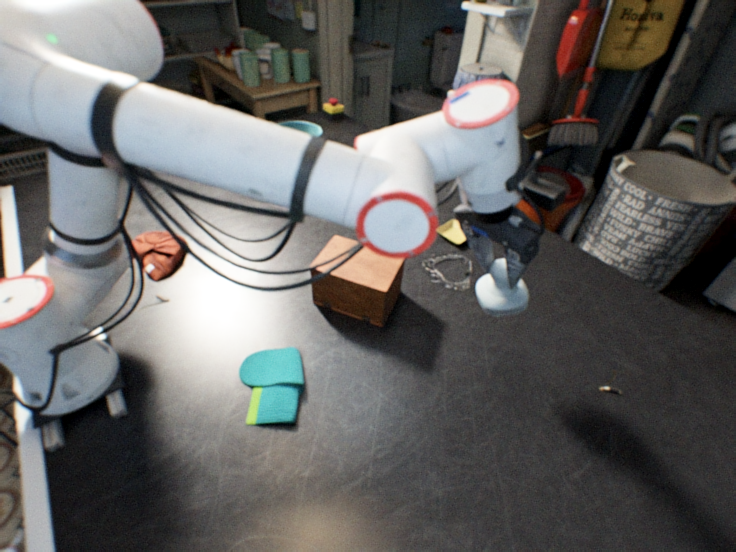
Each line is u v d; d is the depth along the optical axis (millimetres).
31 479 619
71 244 625
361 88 2728
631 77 1585
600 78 1706
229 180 364
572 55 1314
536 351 837
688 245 1370
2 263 2185
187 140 345
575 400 752
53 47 354
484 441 686
